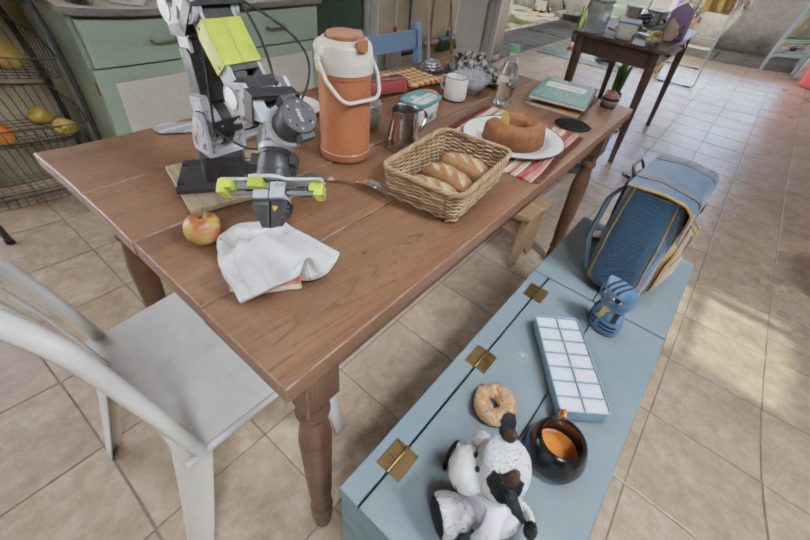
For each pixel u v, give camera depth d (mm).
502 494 610
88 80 1712
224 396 881
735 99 4665
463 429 841
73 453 1162
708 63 6041
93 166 902
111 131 1823
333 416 1193
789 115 4320
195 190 839
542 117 1427
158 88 1846
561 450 815
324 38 880
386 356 1499
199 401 867
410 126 1064
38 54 1697
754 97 4789
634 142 3359
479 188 888
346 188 940
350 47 870
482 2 4566
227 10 679
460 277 1872
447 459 727
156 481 1117
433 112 1295
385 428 1291
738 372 1609
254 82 675
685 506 1209
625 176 2831
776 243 2373
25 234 1810
